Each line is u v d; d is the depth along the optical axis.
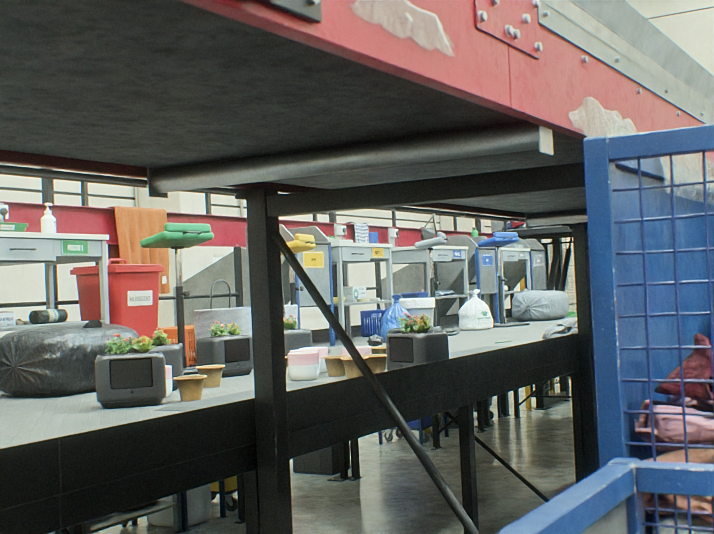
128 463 2.392
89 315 5.293
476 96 1.592
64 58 1.303
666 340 1.881
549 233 11.446
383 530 6.225
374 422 3.449
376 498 7.178
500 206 4.213
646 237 1.788
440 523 6.339
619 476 1.308
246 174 2.306
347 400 3.290
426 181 2.558
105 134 1.916
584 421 5.410
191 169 2.393
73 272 5.319
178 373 4.176
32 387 4.113
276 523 2.801
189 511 6.551
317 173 2.225
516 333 7.523
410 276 9.563
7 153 2.115
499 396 11.132
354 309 11.428
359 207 2.663
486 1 1.626
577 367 5.420
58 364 4.092
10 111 1.644
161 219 6.033
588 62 2.125
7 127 1.792
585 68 2.104
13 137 1.903
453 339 7.101
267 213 2.819
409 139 2.091
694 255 2.142
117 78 1.435
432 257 7.823
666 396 1.859
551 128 1.964
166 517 6.576
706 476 1.321
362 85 1.564
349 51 1.250
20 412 3.632
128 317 5.270
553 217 4.659
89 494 2.285
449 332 7.992
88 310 5.294
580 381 5.420
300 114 1.796
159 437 2.491
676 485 1.341
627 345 1.643
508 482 7.533
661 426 1.569
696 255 2.160
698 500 1.550
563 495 1.200
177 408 3.467
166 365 4.009
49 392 4.117
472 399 4.182
